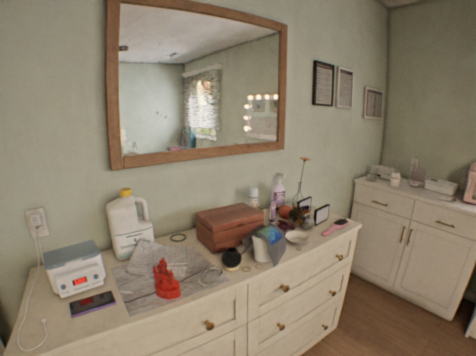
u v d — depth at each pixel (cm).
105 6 78.3
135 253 95.1
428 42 175.0
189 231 123.2
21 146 73.4
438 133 185.2
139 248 96.4
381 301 189.5
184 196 120.2
